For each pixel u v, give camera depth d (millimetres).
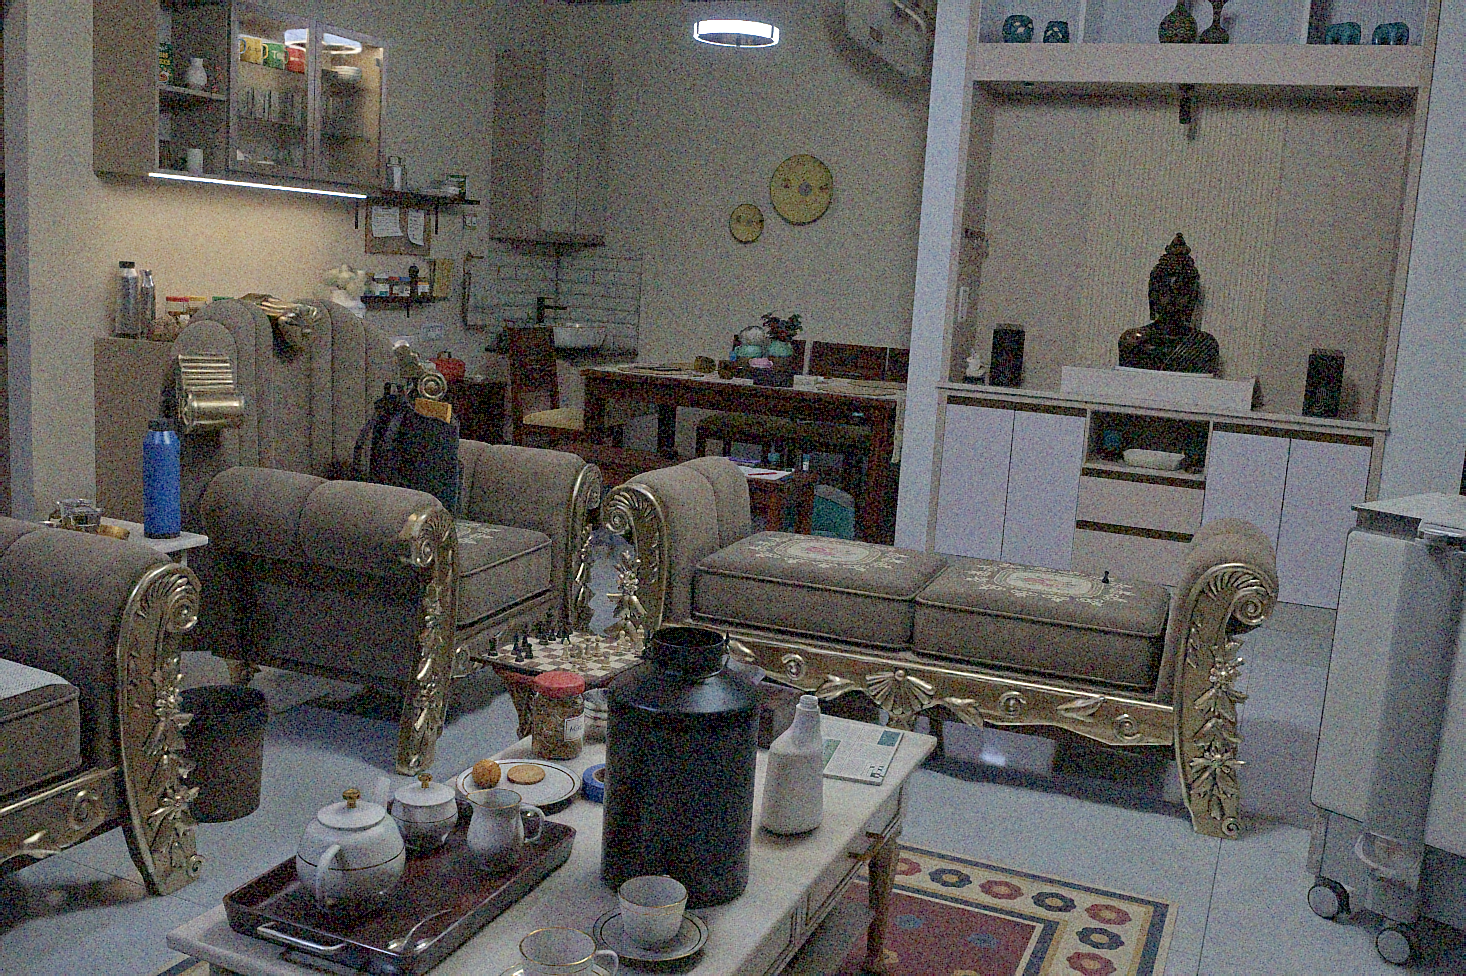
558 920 1642
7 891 2510
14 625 2437
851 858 2072
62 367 4758
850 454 6633
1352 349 5305
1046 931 2622
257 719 2894
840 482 7280
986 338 5896
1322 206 5284
